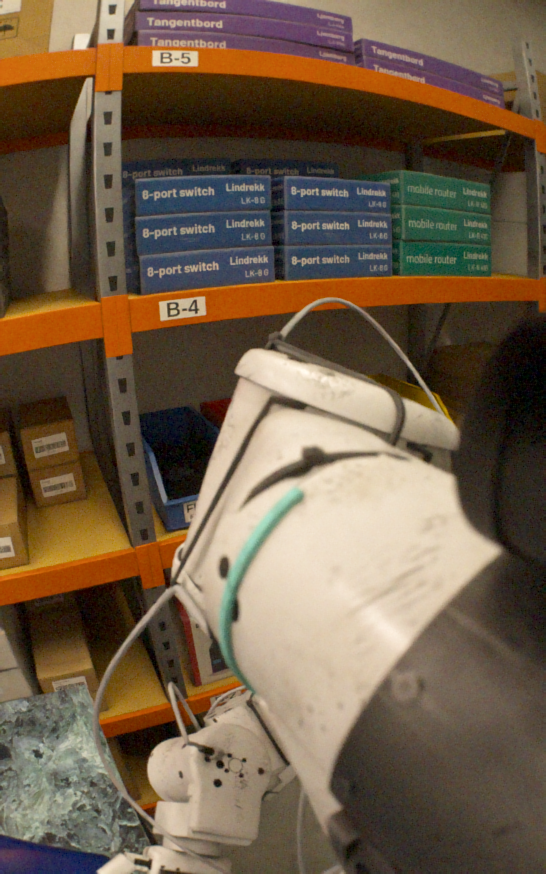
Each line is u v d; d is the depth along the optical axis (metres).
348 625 0.119
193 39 0.631
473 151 1.375
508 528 0.082
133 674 1.075
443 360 1.551
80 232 1.049
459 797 0.075
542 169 0.991
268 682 0.140
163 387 1.302
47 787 0.530
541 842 0.059
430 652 0.097
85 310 0.692
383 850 0.090
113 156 0.634
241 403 0.258
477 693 0.085
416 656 0.099
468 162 1.472
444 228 0.954
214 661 1.041
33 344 0.672
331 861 1.032
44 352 1.139
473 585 0.103
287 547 0.147
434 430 0.260
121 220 0.673
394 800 0.087
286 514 0.155
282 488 0.165
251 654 0.147
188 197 0.732
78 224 1.041
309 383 0.231
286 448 0.184
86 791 0.535
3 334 0.647
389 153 1.359
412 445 0.247
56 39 0.867
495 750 0.076
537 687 0.079
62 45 0.881
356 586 0.124
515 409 0.077
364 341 1.524
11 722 0.632
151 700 1.003
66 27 0.863
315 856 1.052
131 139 1.057
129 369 0.751
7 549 0.770
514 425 0.076
